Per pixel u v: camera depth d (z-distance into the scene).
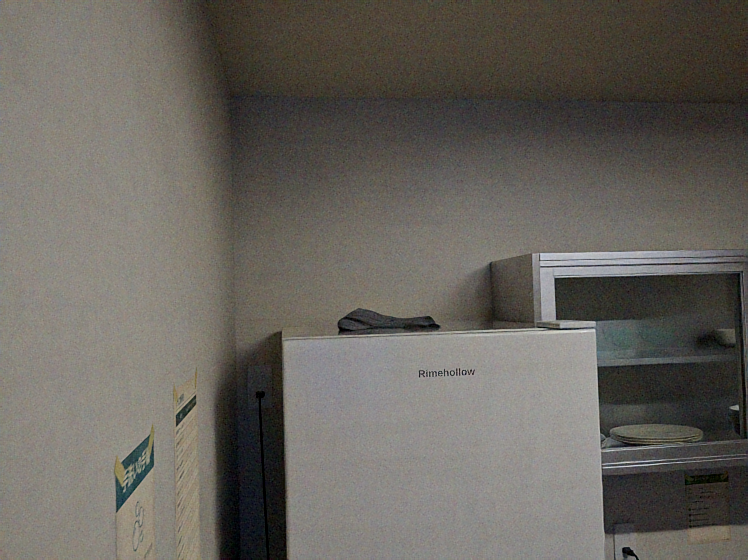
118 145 0.537
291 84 1.729
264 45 1.464
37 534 0.343
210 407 1.146
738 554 1.968
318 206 1.827
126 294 0.552
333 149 1.840
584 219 1.939
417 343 1.161
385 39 1.451
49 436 0.364
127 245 0.560
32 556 0.336
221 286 1.408
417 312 1.856
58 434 0.379
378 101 1.863
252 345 1.787
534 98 1.913
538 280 1.574
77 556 0.407
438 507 1.155
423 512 1.151
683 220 1.984
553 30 1.429
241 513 1.766
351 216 1.840
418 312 1.857
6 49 0.320
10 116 0.322
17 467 0.320
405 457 1.150
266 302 1.797
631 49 1.553
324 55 1.534
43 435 0.355
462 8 1.308
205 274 1.121
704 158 2.002
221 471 1.309
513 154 1.915
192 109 1.006
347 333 1.278
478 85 1.782
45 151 0.369
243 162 1.803
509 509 1.174
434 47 1.505
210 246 1.211
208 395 1.121
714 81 1.808
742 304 1.664
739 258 1.654
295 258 1.813
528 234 1.912
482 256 1.890
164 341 0.722
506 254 1.900
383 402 1.149
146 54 0.662
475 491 1.166
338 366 1.140
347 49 1.502
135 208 0.594
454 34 1.435
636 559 1.847
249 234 1.797
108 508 0.480
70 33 0.419
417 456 1.154
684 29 1.445
